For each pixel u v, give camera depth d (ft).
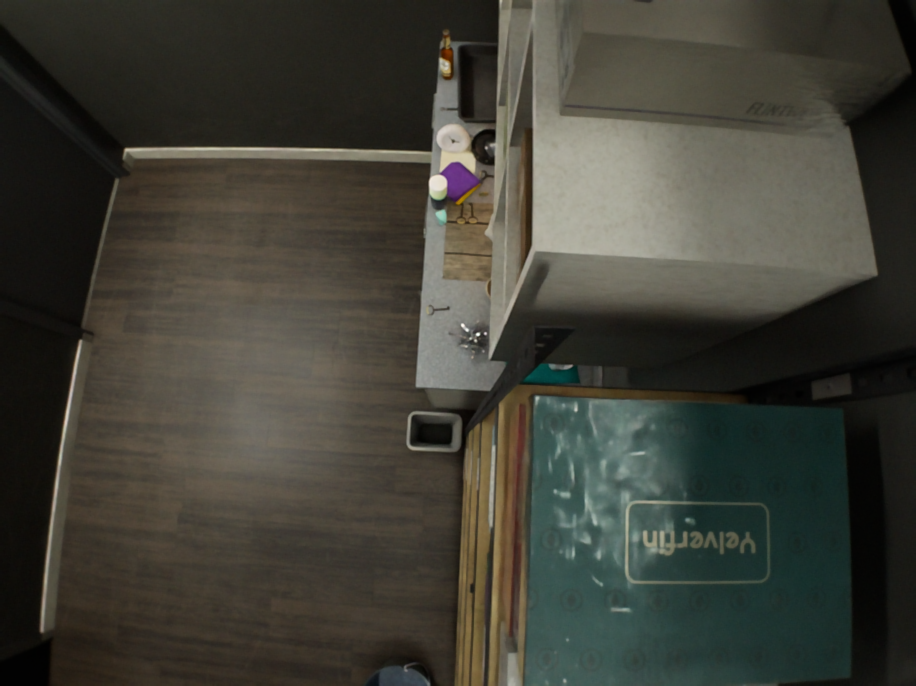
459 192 5.856
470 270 5.701
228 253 8.928
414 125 8.302
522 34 3.210
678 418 1.667
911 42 1.531
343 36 6.421
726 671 1.483
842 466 1.629
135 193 9.211
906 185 1.593
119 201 9.175
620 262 1.792
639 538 1.581
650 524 1.591
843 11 1.485
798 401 2.148
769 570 1.553
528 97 2.565
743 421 1.665
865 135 1.787
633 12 1.459
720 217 1.771
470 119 5.989
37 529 7.243
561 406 1.677
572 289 2.111
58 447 7.772
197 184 9.246
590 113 1.833
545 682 1.480
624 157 1.822
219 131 8.585
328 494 8.004
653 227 1.759
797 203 1.788
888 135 1.669
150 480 8.019
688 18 1.458
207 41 6.488
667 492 1.613
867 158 1.780
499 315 3.866
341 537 7.855
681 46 1.462
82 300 8.583
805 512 1.595
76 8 5.775
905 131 1.588
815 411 1.673
